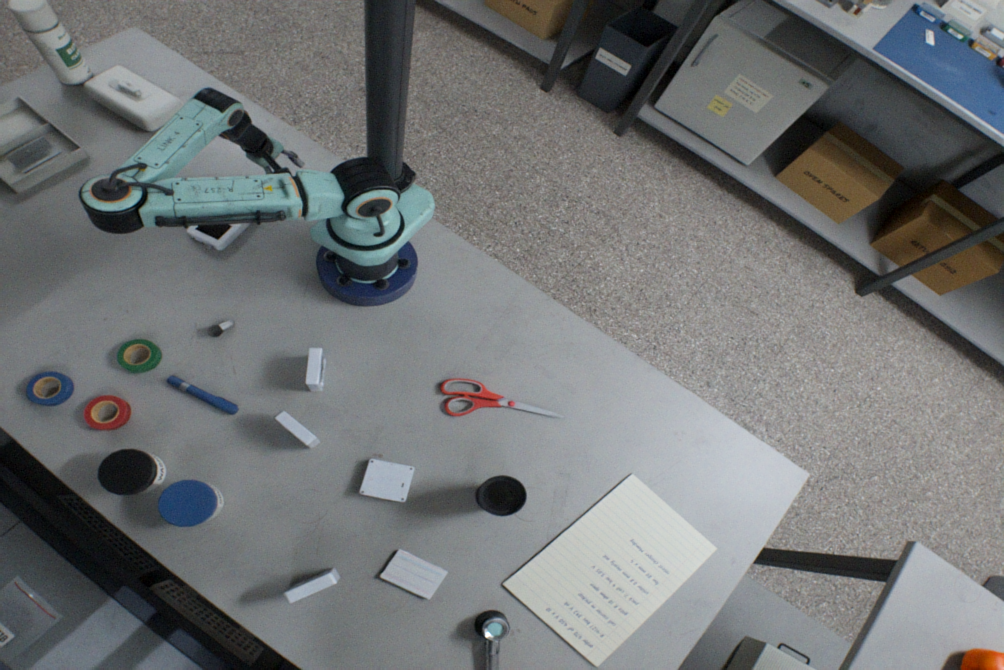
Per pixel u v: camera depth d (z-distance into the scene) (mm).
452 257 1050
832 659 1418
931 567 891
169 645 856
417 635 784
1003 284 2237
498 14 2307
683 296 2044
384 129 725
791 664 1307
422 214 862
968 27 1634
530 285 1056
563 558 863
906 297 2270
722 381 1932
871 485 1878
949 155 2196
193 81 1110
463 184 2064
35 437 790
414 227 856
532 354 1001
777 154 2266
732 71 1873
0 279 873
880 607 851
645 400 1005
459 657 782
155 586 1165
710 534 927
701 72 1948
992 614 875
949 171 2249
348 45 2258
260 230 1000
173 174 659
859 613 1682
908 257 2085
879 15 1535
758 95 1890
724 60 1856
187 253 956
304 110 2075
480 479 896
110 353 863
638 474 947
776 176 2193
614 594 853
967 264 1943
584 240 2061
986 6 1570
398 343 963
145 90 1021
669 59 1869
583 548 875
